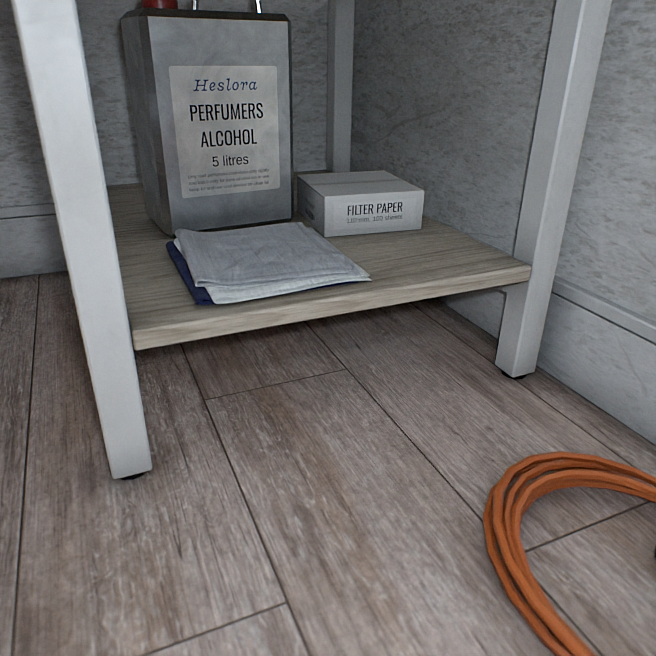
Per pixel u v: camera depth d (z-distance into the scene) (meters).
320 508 0.480
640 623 0.387
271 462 0.532
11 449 0.543
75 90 0.362
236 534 0.453
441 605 0.398
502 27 0.675
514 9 0.653
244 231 0.636
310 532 0.456
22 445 0.549
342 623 0.384
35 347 0.726
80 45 0.354
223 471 0.520
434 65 0.811
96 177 0.388
